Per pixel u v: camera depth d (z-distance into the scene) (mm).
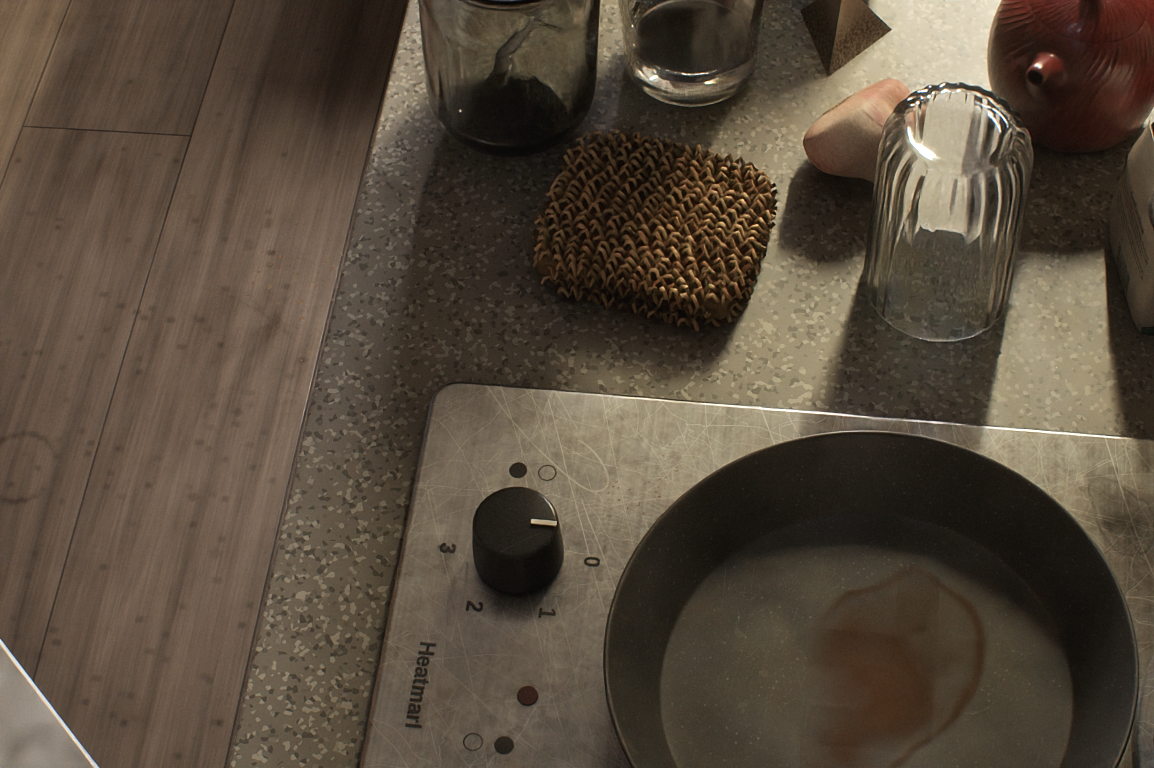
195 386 2061
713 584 852
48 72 2313
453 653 852
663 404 919
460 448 908
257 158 2227
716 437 908
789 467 859
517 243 979
